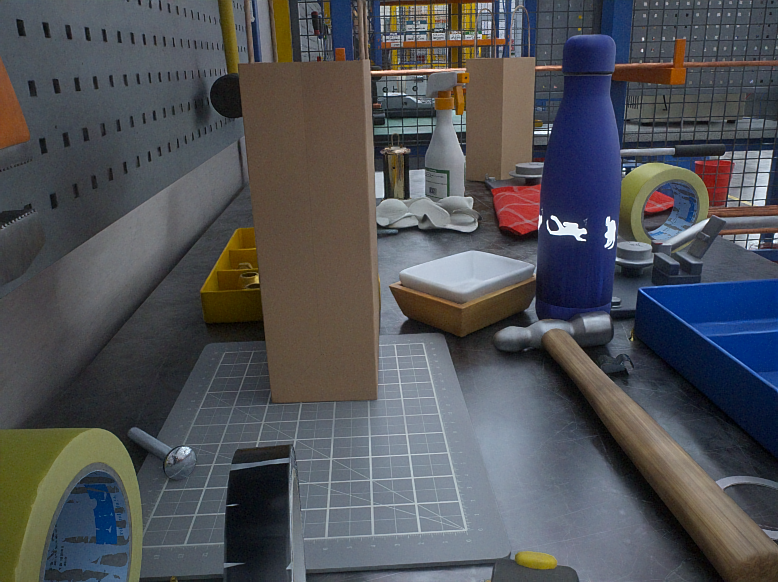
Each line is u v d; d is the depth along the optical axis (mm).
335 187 446
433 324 633
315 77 423
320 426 468
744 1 2279
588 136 556
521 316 661
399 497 389
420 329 638
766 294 611
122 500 302
